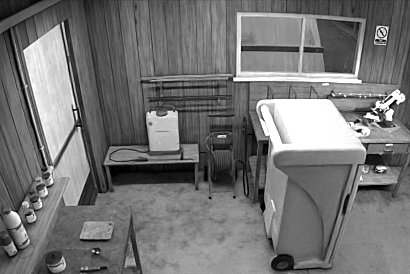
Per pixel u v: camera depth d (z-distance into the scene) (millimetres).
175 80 3532
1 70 1772
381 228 3335
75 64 3188
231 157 3764
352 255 3102
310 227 2745
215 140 4099
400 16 3035
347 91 3597
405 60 3320
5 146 1845
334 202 2552
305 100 2871
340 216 2614
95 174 3965
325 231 2741
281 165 2361
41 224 1873
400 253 3037
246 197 3905
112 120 3994
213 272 3110
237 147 4143
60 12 2605
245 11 3191
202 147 4165
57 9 2537
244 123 3812
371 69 3435
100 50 3495
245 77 3605
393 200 3659
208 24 3294
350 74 3533
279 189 2858
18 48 1954
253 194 3768
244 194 3949
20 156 2027
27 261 1658
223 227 3558
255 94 3702
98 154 3809
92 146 3741
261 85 3635
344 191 2472
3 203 1810
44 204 2010
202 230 3545
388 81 3495
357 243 3214
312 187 2478
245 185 4076
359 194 3796
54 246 2318
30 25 2092
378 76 3473
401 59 3320
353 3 3028
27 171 2119
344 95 3494
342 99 3660
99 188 4086
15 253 1680
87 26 3340
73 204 3339
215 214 3720
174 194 4028
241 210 3741
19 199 2001
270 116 2741
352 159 2291
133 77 3671
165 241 3456
